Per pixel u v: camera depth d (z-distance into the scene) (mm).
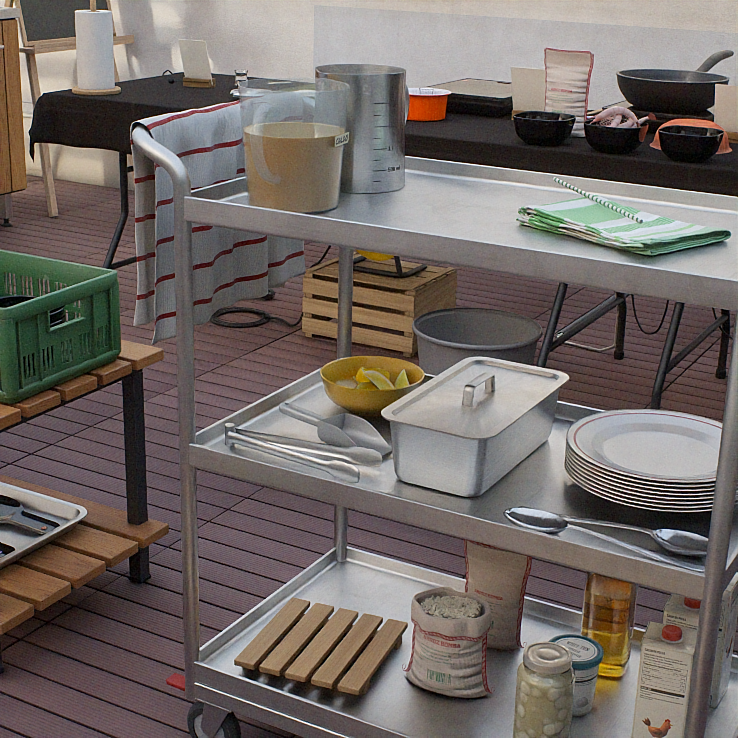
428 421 1852
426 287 4080
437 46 5395
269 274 2200
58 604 2597
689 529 1764
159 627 2525
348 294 2276
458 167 2117
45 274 2493
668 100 3516
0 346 2194
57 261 2470
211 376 3882
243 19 5818
